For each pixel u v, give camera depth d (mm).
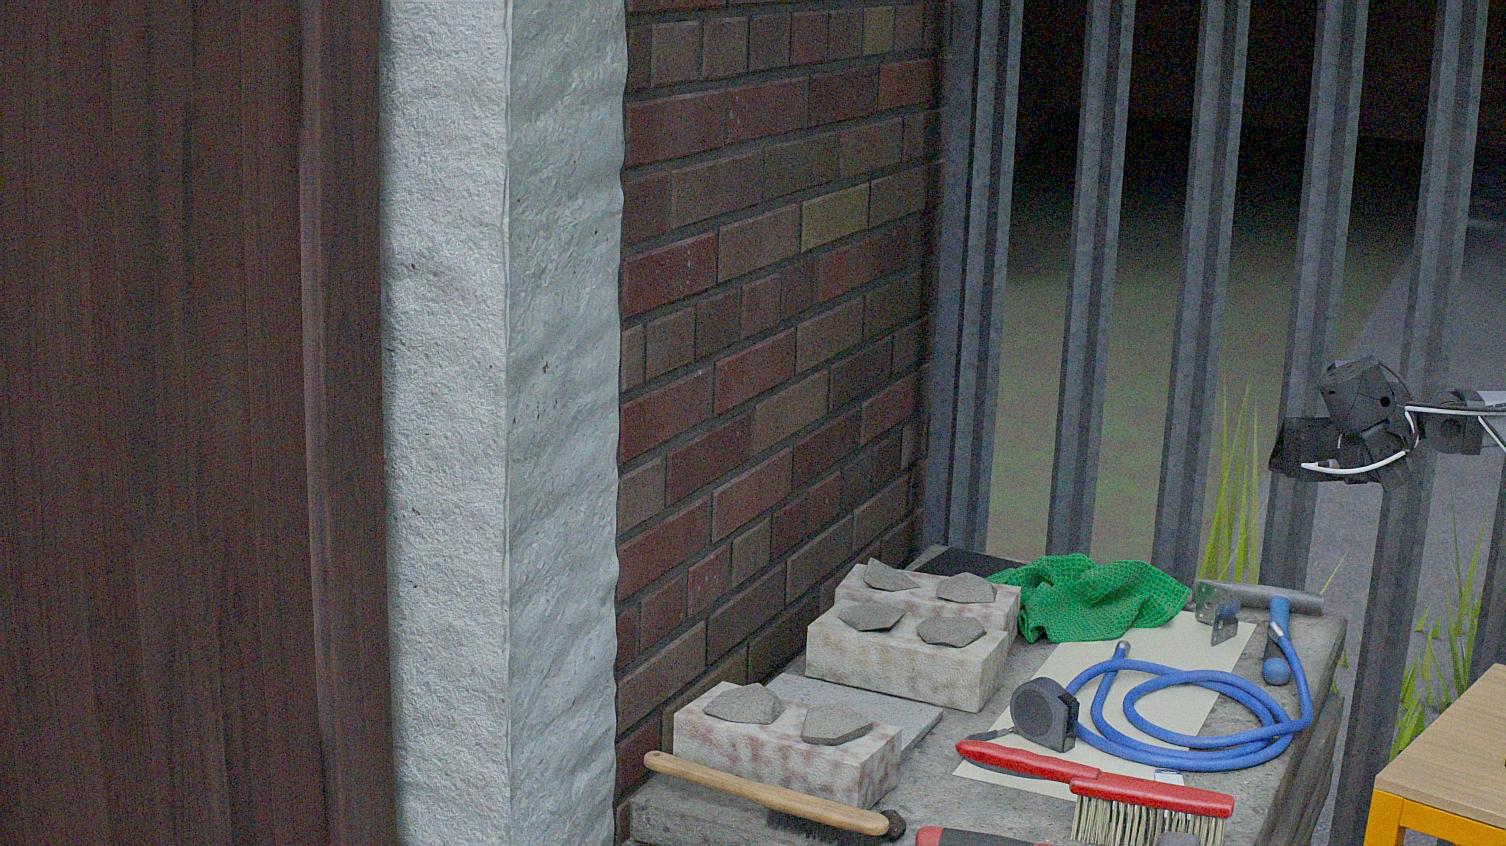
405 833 1823
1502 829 1875
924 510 2721
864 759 1791
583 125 1683
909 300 2578
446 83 1583
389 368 1690
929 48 2508
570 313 1721
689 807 1817
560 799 1851
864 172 2357
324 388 1584
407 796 1814
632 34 1742
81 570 1356
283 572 1592
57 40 1244
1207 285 2407
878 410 2532
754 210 2071
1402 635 2404
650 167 1828
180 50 1364
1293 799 2095
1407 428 1985
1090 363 2502
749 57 1990
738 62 1963
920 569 2497
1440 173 2239
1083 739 1989
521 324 1645
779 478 2246
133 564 1411
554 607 1781
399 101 1612
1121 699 2106
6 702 1298
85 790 1390
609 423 1833
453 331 1647
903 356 2592
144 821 1463
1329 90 2274
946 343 2640
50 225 1270
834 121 2236
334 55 1518
